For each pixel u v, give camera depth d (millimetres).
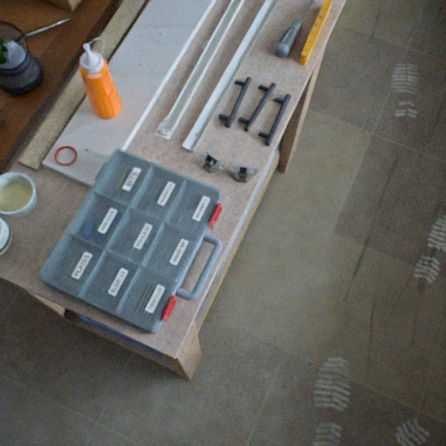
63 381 1698
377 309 1794
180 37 1184
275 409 1674
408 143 2029
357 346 1748
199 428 1651
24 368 1711
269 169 1825
